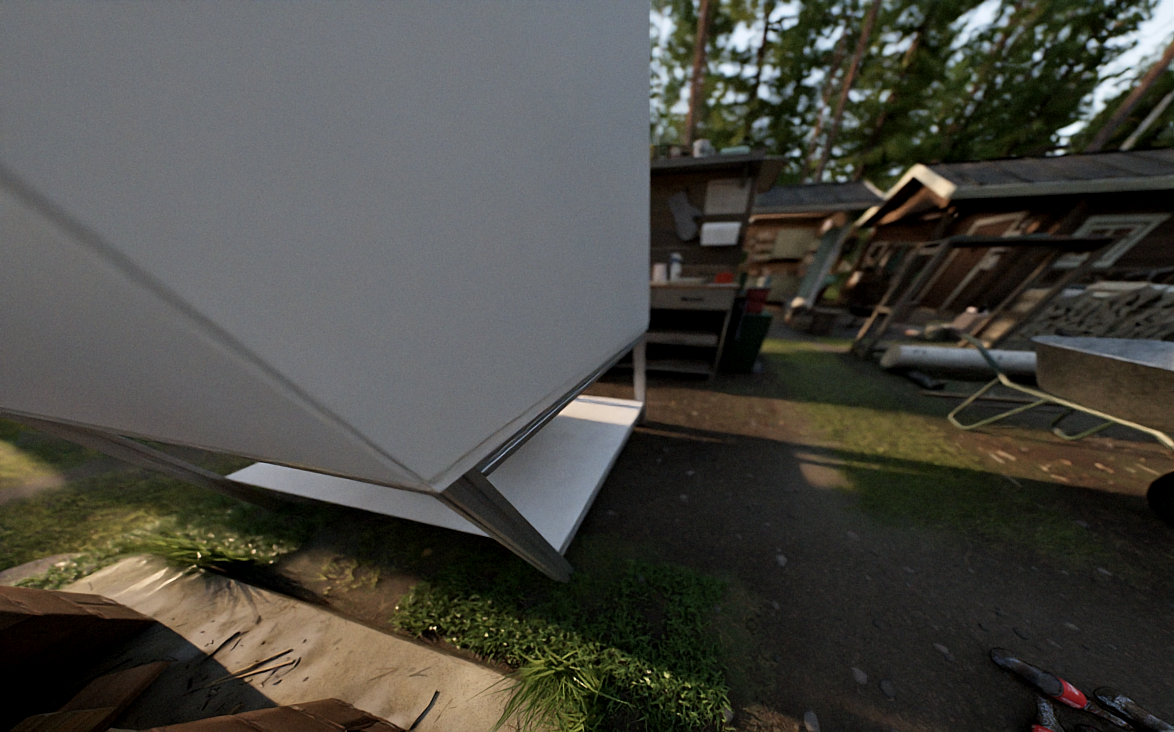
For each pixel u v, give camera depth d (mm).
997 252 4538
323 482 790
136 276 106
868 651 584
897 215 5264
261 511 924
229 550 754
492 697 486
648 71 562
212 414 204
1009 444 1290
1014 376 2102
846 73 10701
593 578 723
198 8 106
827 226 4707
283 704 478
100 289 111
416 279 201
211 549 746
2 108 81
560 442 977
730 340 1990
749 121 8551
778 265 6607
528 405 366
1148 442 1307
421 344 213
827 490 1015
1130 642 599
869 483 1044
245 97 119
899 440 1320
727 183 1444
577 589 697
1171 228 3645
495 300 277
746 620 636
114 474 1083
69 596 582
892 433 1377
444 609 648
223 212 119
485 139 234
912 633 613
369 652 544
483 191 241
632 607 660
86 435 601
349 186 157
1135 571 740
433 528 863
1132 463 1161
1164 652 583
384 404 195
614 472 1108
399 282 190
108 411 265
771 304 6910
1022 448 1255
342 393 171
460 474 281
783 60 7879
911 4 6408
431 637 606
